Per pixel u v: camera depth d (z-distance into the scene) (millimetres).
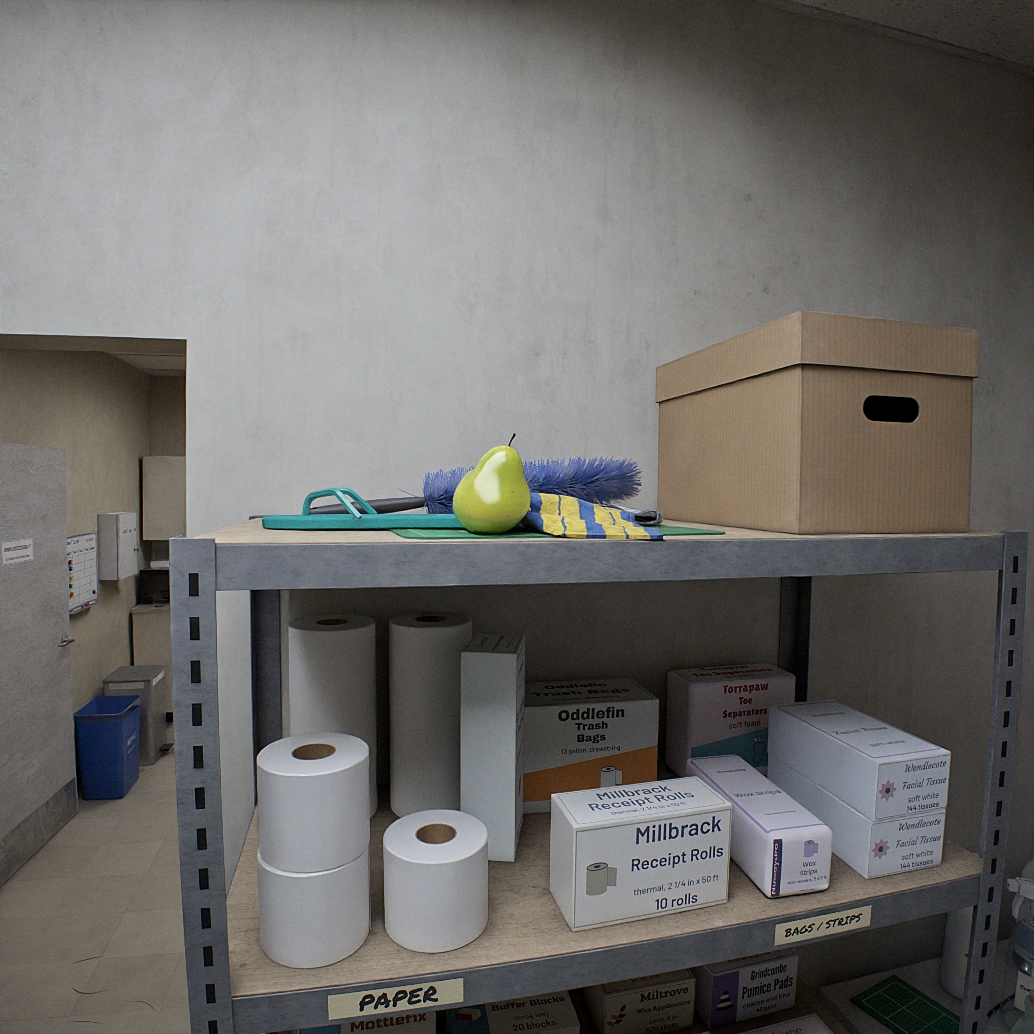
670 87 1116
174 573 557
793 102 1172
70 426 3863
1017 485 1323
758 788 859
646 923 704
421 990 622
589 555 644
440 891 651
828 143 1191
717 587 1171
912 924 1310
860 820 791
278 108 974
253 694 970
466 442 1060
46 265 911
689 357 973
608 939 678
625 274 1110
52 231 911
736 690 1052
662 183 1119
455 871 656
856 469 749
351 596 1029
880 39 1211
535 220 1071
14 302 904
